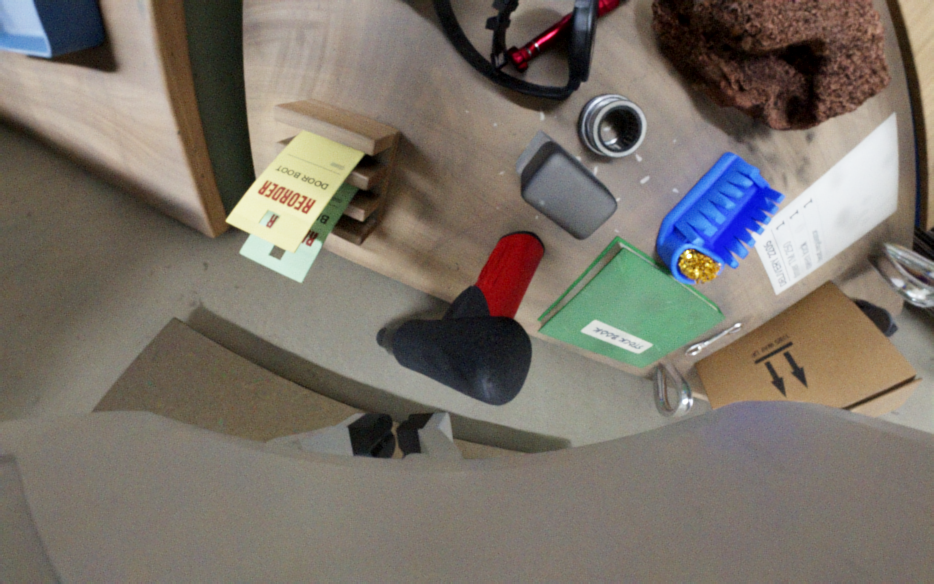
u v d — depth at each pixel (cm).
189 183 14.7
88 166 12.6
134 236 15.5
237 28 11.2
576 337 28.9
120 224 14.8
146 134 10.8
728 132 11.8
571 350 35.1
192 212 17.3
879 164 7.5
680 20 7.2
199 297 17.2
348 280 27.5
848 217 11.6
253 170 22.7
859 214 10.8
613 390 35.7
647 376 38.8
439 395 23.9
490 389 11.6
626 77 11.5
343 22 10.7
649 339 27.3
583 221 12.2
